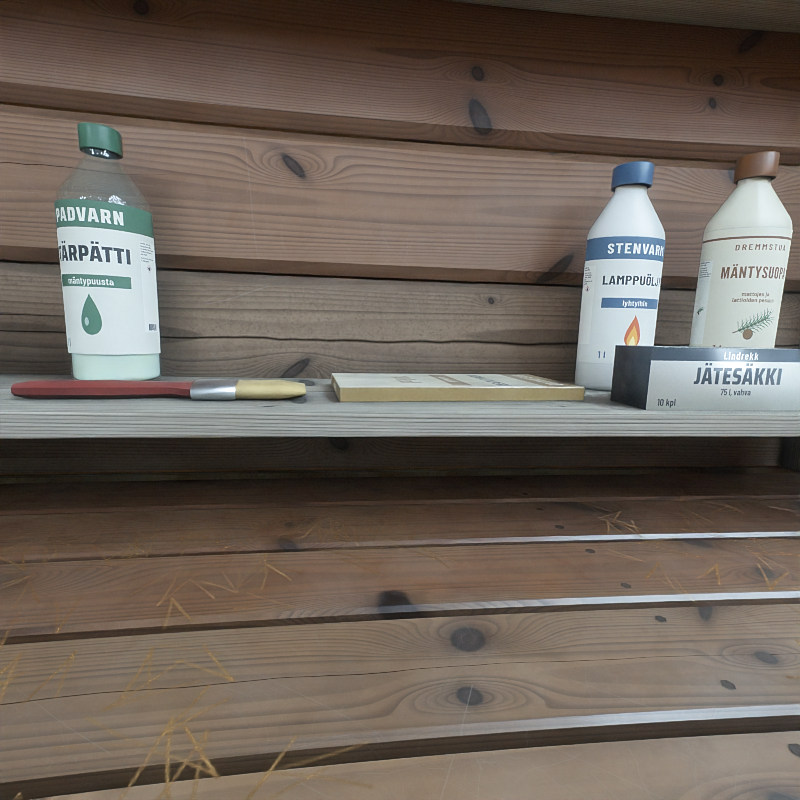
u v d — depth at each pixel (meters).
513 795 0.197
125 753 0.212
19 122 0.519
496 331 0.618
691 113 0.606
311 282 0.587
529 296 0.616
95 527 0.435
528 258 0.608
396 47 0.552
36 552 0.388
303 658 0.271
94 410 0.352
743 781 0.208
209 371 0.581
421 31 0.553
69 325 0.471
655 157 0.628
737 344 0.533
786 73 0.613
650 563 0.394
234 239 0.562
